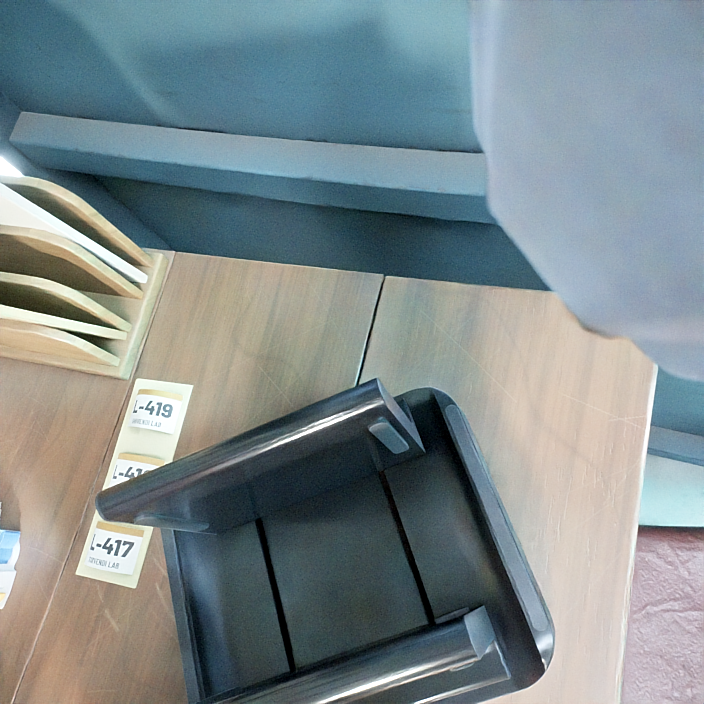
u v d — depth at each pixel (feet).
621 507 0.984
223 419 1.241
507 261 1.954
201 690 1.002
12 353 1.410
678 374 0.275
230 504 0.957
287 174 1.634
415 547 1.011
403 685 0.920
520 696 0.947
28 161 2.073
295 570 1.057
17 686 1.194
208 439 1.237
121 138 1.849
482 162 1.470
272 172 1.650
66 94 1.830
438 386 1.129
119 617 1.176
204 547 1.112
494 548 0.943
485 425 1.082
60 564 1.246
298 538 1.073
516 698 0.948
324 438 0.800
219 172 1.731
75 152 1.906
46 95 1.873
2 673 1.210
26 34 1.621
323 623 1.017
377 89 1.387
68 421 1.349
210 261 1.372
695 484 3.179
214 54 1.450
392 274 2.314
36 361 1.391
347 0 1.189
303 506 1.088
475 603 0.960
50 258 1.233
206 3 1.311
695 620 1.732
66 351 1.282
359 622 1.001
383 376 1.167
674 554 1.790
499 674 0.889
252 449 0.786
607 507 0.989
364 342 1.201
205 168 1.735
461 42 1.199
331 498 1.077
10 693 1.193
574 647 0.946
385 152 1.561
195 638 1.031
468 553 0.983
